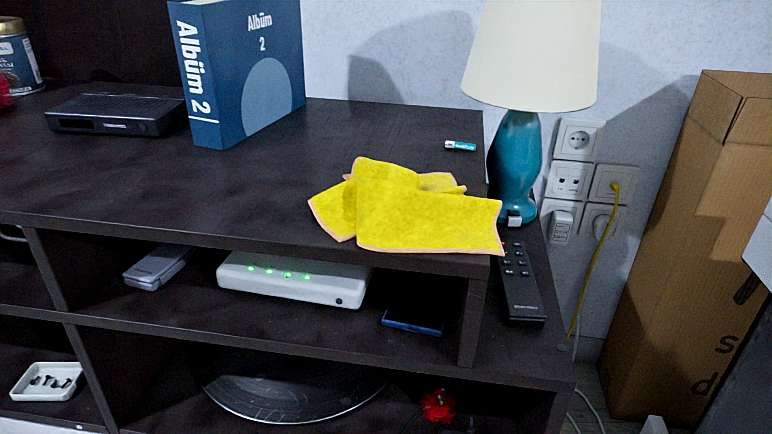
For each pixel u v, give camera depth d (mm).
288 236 483
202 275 648
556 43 603
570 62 614
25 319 877
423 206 484
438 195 487
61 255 557
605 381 1100
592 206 977
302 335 558
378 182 475
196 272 653
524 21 603
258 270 606
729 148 724
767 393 712
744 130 705
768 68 813
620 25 815
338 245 472
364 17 871
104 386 654
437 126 765
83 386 755
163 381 768
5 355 804
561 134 913
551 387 518
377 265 470
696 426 777
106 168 603
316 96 960
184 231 487
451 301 617
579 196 971
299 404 717
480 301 475
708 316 879
